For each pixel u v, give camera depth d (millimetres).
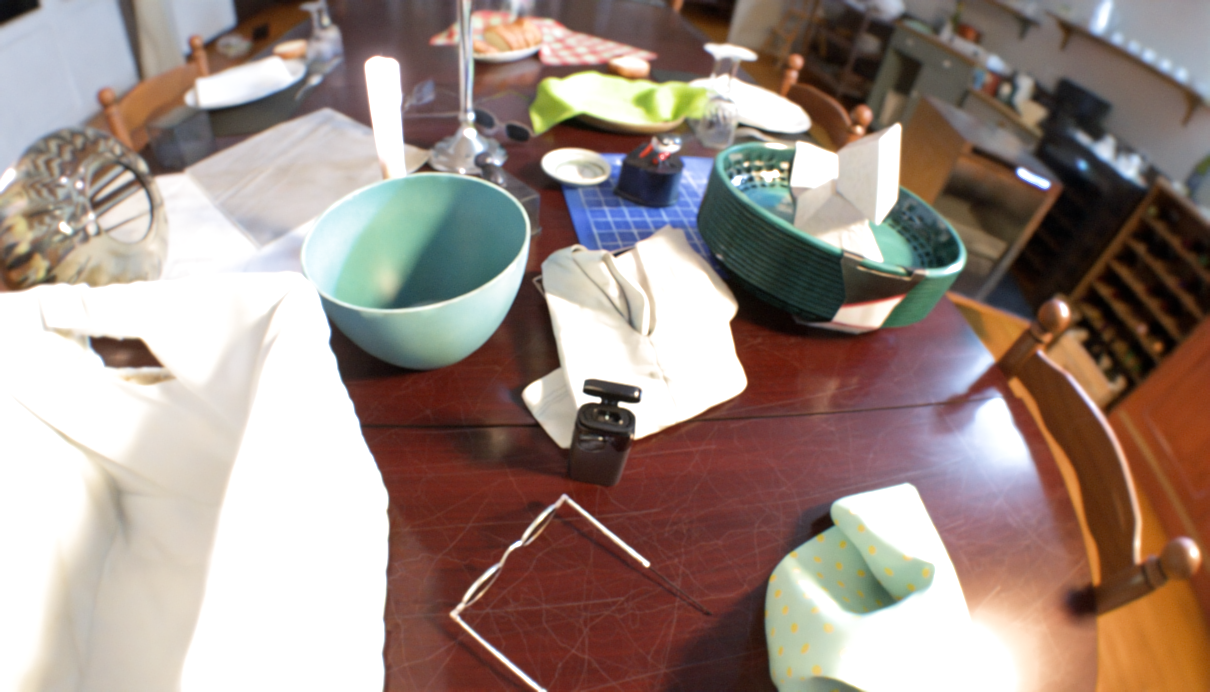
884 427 453
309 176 619
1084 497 430
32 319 166
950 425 466
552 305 457
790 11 4029
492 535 340
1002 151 1511
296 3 4703
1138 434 1413
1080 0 1693
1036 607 329
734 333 513
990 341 1840
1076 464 455
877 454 430
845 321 483
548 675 280
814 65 3810
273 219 546
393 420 390
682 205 668
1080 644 301
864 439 440
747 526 369
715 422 433
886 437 445
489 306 351
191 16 3027
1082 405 456
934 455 437
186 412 226
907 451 436
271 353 170
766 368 486
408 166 657
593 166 688
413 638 282
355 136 711
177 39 2960
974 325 1897
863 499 381
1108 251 1645
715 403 432
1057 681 280
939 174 1656
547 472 380
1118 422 1518
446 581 312
